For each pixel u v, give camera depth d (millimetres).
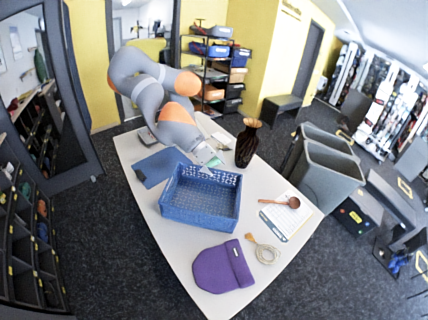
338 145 1244
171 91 974
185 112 602
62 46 740
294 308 938
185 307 942
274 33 1904
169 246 628
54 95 906
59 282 763
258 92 2616
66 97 1003
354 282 1022
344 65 3750
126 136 1130
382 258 1143
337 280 1072
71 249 1066
